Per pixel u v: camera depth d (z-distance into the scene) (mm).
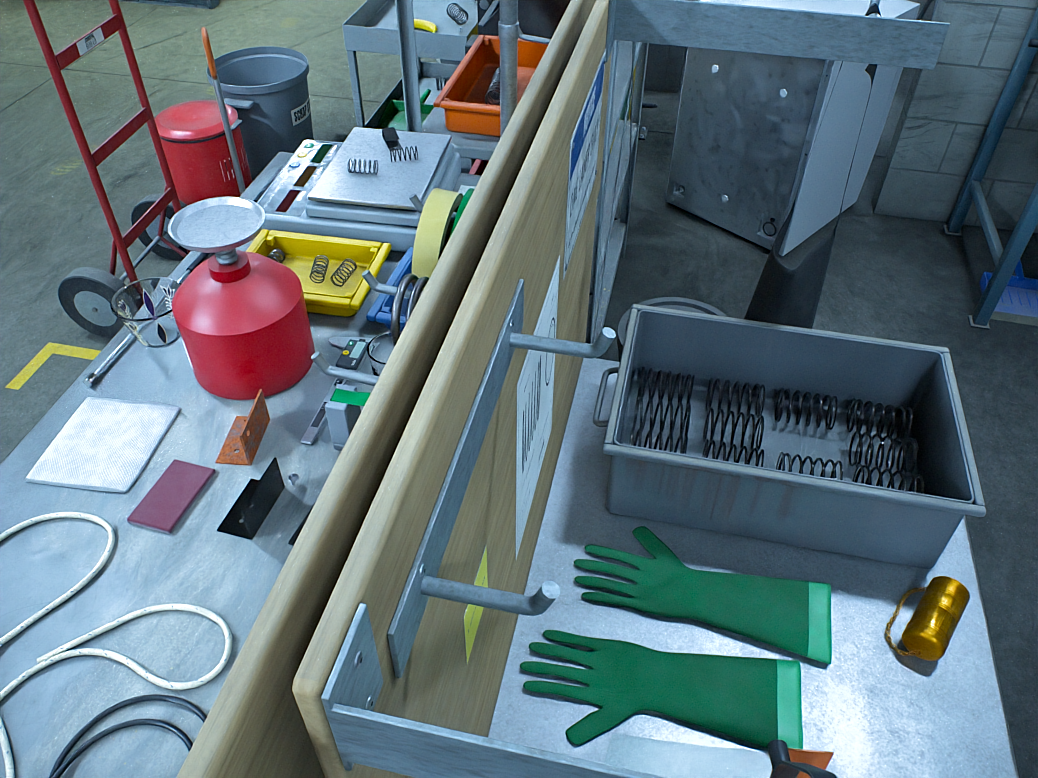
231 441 1179
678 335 1346
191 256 1513
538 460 1033
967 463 1098
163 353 1319
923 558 1136
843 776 950
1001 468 2351
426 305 603
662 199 3389
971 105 2967
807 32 1034
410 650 507
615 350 2708
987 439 2432
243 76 3445
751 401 1388
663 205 3356
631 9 1061
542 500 1159
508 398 743
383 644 459
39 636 960
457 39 2898
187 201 3112
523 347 680
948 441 1168
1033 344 2745
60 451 1159
